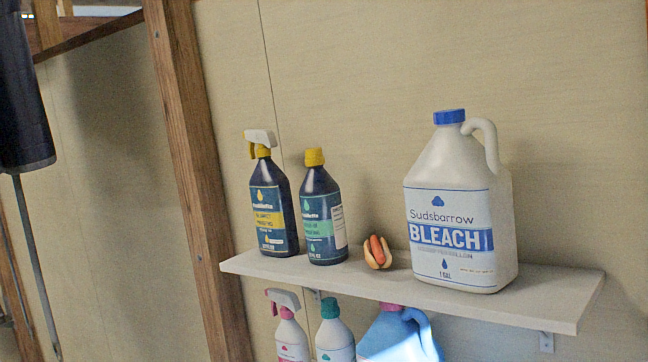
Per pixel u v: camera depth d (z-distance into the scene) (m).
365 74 1.017
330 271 0.985
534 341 0.915
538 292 0.770
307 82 1.117
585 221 0.814
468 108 0.898
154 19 1.271
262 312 1.403
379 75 0.997
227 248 1.397
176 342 1.745
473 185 0.756
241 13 1.199
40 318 2.621
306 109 1.136
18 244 2.577
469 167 0.767
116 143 1.702
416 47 0.935
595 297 0.750
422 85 0.944
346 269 0.984
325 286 0.940
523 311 0.718
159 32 1.269
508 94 0.848
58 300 2.382
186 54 1.293
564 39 0.775
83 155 1.876
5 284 2.612
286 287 1.315
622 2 0.713
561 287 0.774
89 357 2.296
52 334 1.454
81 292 2.177
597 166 0.785
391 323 0.946
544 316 0.694
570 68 0.779
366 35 0.996
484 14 0.844
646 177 0.743
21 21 1.141
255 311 1.422
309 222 1.010
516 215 0.886
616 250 0.793
